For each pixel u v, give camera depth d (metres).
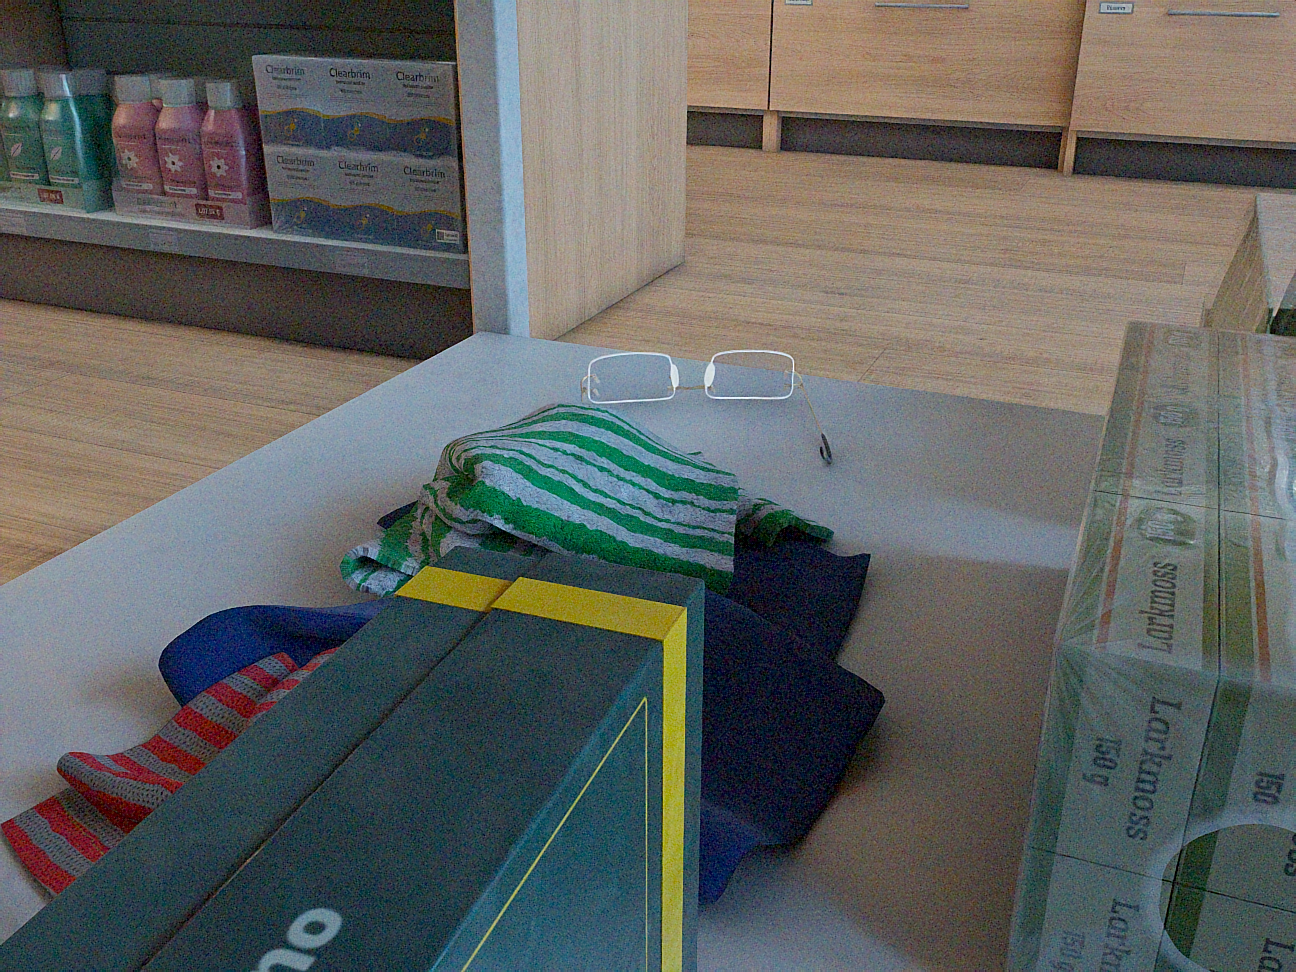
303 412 1.589
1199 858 0.313
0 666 0.529
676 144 2.174
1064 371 1.738
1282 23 2.782
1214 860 0.312
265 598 0.582
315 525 0.653
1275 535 0.360
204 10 2.050
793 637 0.503
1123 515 0.372
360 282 1.772
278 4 1.990
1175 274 2.223
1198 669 0.295
